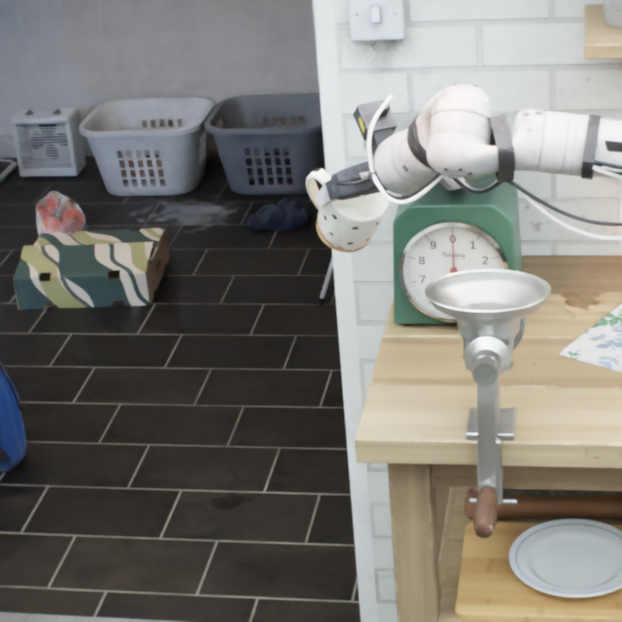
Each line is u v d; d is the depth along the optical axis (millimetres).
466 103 1674
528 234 2454
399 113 2395
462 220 2163
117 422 3850
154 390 3990
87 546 3353
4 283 4700
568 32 2290
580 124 1666
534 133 1664
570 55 2306
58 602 3171
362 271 2534
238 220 5017
